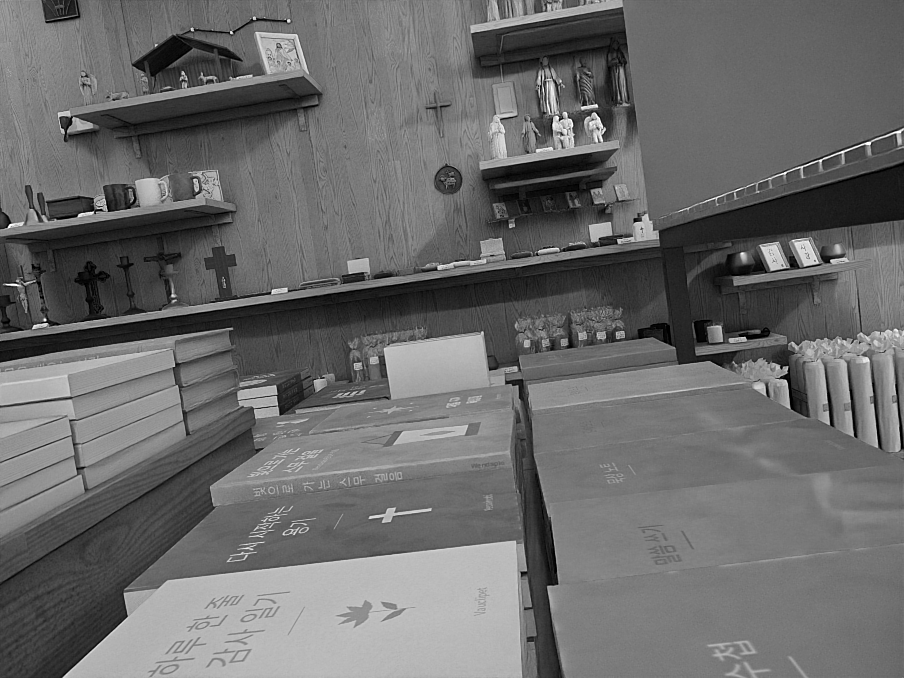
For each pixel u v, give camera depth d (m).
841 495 0.374
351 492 0.491
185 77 2.469
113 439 0.510
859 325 2.604
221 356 0.724
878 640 0.205
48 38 2.723
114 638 0.305
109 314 2.800
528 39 2.491
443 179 2.656
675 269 1.653
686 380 0.767
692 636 0.221
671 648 0.216
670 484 0.455
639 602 0.247
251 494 0.519
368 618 0.290
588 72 2.492
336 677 0.249
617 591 0.257
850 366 2.370
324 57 2.656
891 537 0.317
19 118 2.758
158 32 2.691
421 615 0.286
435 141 2.654
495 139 2.425
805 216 0.784
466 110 2.636
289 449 0.611
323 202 2.703
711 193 1.098
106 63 2.715
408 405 0.731
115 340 2.808
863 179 0.639
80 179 2.762
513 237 2.664
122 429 0.523
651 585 0.258
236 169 2.715
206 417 0.673
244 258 2.743
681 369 0.836
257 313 2.740
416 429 0.617
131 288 2.575
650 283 2.644
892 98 0.540
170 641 0.295
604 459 0.531
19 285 2.717
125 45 2.704
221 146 2.712
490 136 2.523
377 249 2.704
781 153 0.784
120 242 2.772
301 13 2.648
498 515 0.405
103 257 2.782
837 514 0.350
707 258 2.621
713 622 0.228
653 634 0.226
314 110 2.676
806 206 0.777
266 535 0.428
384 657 0.258
